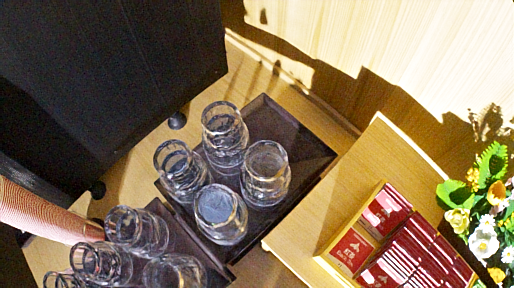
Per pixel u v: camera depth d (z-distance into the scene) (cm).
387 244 36.6
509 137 30.3
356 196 44.6
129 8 36.5
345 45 53.4
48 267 54.1
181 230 46.1
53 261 55.1
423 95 44.8
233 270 56.8
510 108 27.6
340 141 70.4
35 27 24.7
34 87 30.8
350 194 44.8
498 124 31.7
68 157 46.4
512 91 25.7
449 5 27.8
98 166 56.0
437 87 40.6
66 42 31.2
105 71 41.7
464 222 31.6
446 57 34.9
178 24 47.3
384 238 40.4
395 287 33.0
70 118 41.4
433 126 47.1
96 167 55.7
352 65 56.0
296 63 71.8
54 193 48.1
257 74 80.7
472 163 42.2
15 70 25.8
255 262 57.6
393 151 48.1
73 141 45.3
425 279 31.4
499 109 30.1
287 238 41.9
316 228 42.5
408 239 34.8
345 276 33.7
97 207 63.1
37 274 52.5
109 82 44.1
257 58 82.4
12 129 30.7
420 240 34.7
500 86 27.6
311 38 60.1
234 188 50.1
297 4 55.1
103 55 39.0
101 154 54.5
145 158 69.3
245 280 55.7
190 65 58.5
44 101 34.2
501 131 31.7
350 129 70.3
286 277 55.8
